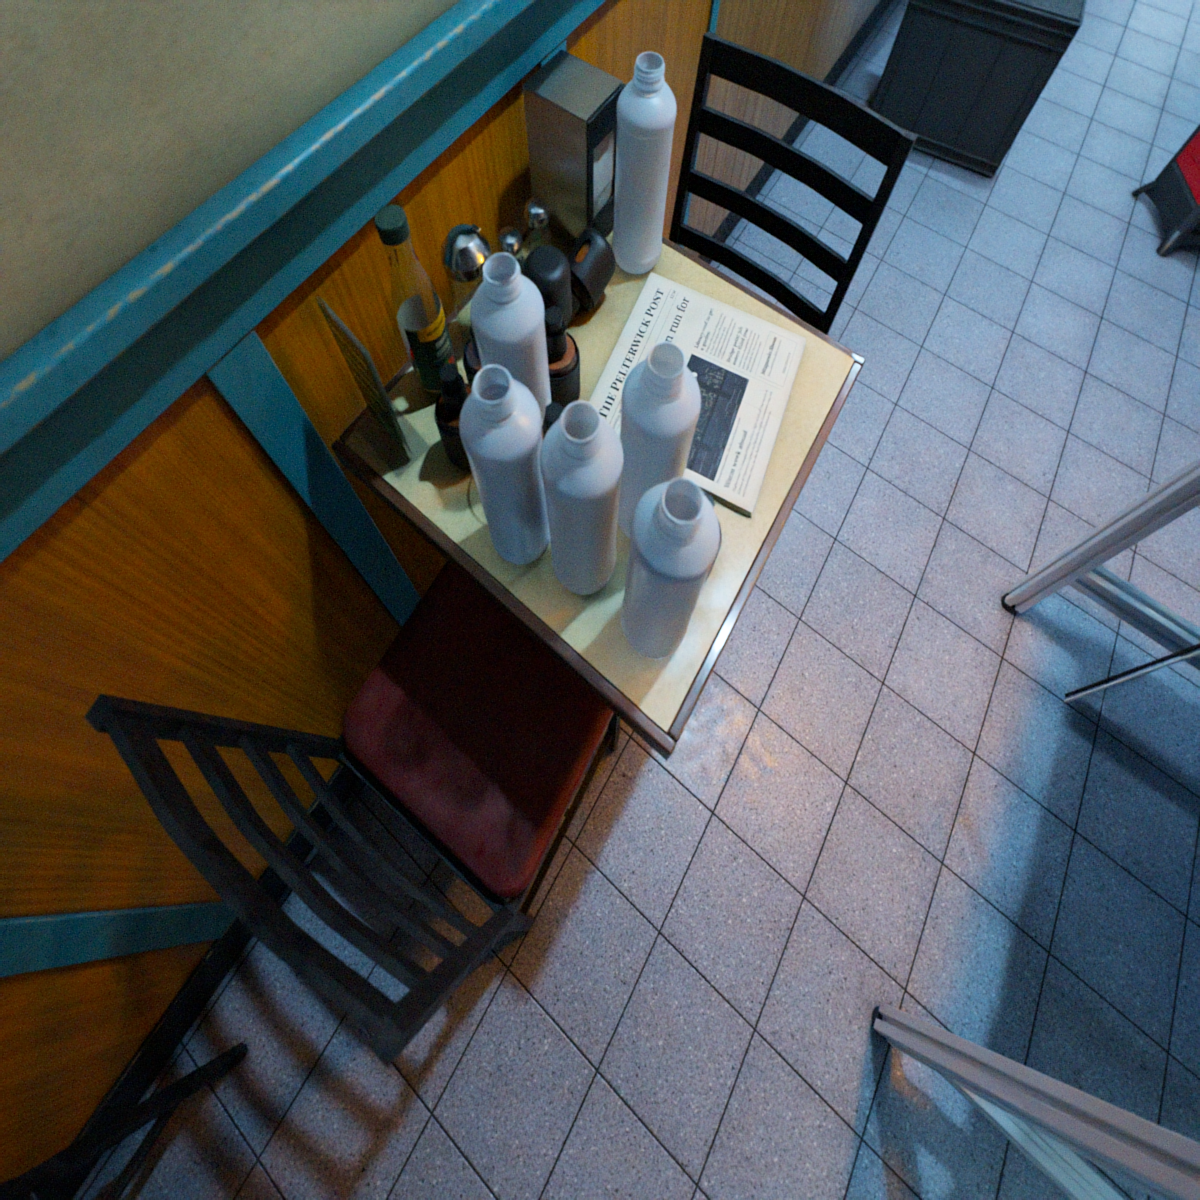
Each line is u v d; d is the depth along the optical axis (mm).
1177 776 1290
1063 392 1720
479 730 849
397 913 581
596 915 1178
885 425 1670
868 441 1647
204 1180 1015
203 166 492
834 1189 1014
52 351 434
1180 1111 1058
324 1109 1055
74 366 445
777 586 1469
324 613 905
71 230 434
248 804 560
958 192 2082
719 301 795
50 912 692
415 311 688
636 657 604
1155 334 1813
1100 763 1300
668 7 998
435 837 831
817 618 1435
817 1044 1095
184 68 451
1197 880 1208
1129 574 1485
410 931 575
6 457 447
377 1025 399
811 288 1888
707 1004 1120
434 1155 1030
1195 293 1885
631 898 1191
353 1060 1083
